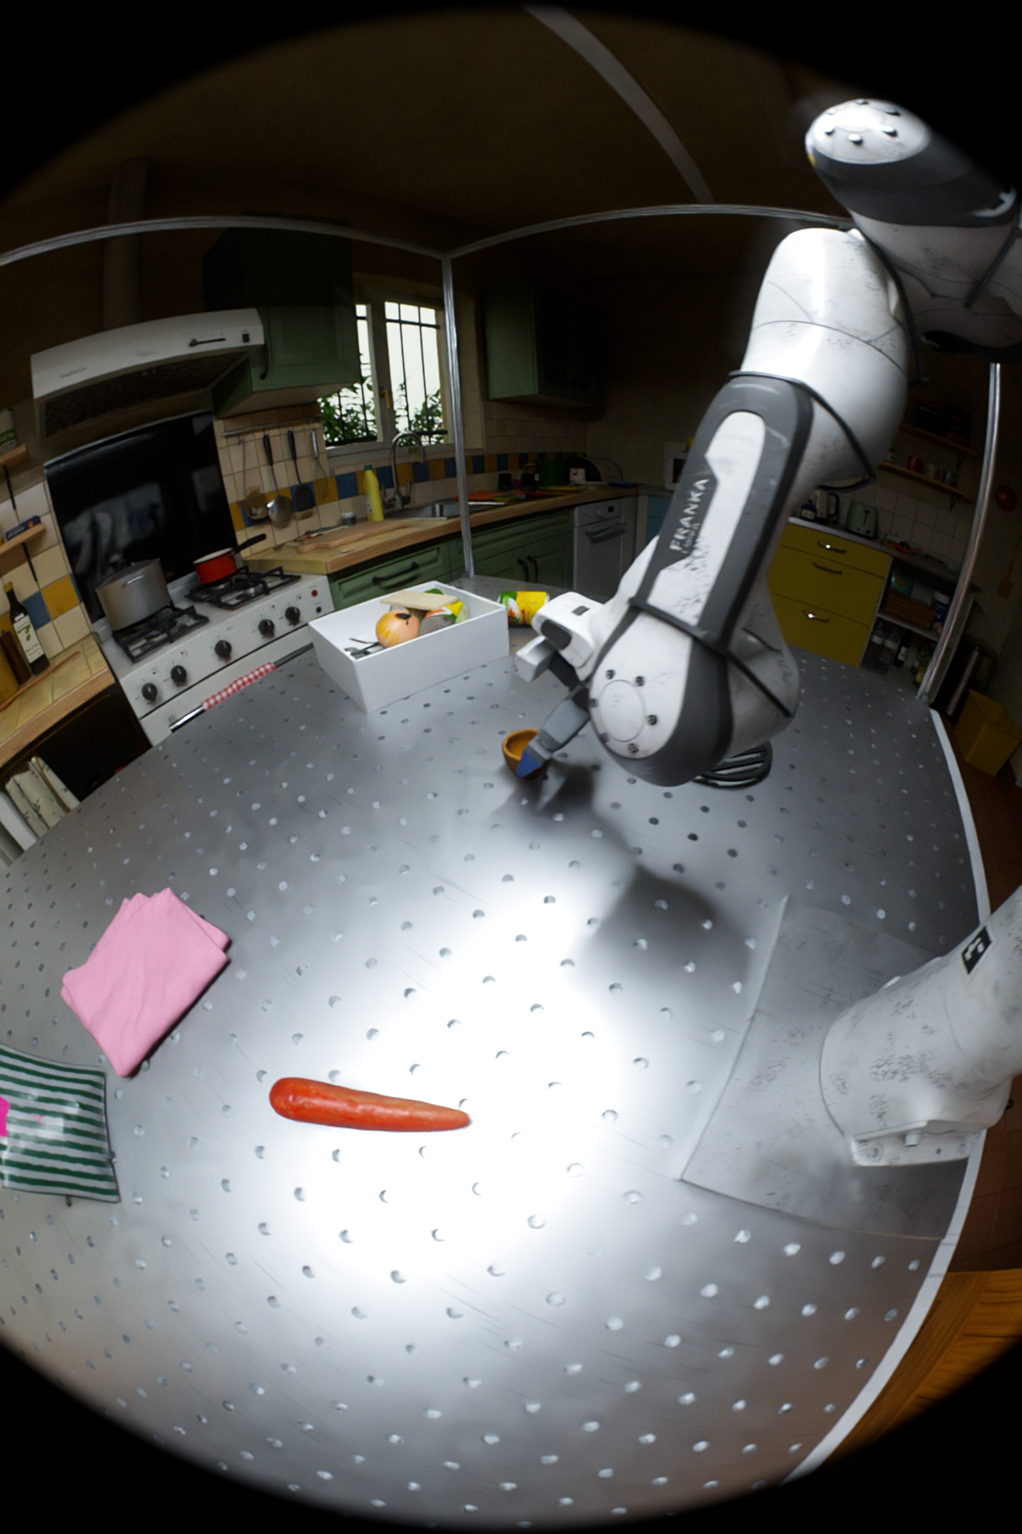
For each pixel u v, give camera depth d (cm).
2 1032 22.4
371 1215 19.8
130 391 56.4
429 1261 17.2
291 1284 13.7
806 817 47.7
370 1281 15.2
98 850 47.3
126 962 33.1
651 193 65.6
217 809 53.7
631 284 165.7
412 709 69.8
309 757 61.6
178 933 36.7
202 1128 23.1
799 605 213.1
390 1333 11.5
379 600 86.2
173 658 77.9
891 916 35.3
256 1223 17.5
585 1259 17.1
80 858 45.9
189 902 41.8
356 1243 17.8
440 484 188.1
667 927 38.9
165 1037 29.1
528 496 186.5
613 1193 21.2
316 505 143.7
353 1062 29.9
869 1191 14.7
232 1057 28.9
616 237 112.5
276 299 64.5
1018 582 129.7
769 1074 25.2
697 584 19.6
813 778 53.0
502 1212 20.6
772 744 59.1
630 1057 29.8
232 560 108.9
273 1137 23.9
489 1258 17.5
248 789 56.7
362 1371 8.0
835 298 9.5
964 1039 12.4
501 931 39.8
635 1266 16.1
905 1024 18.0
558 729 42.0
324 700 74.1
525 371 161.9
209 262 49.9
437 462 179.9
